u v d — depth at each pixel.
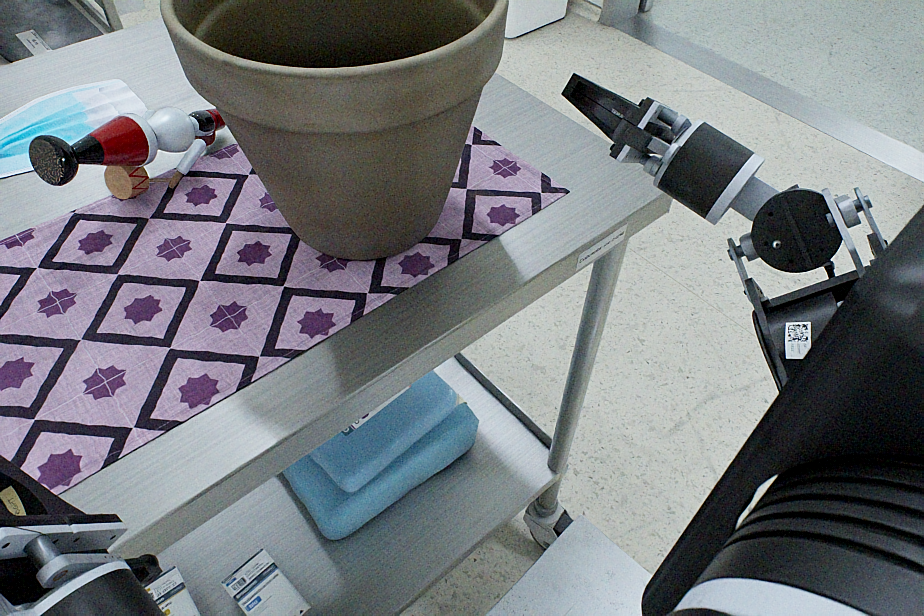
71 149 0.550
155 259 0.605
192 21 0.513
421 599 1.287
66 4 1.741
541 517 1.262
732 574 0.144
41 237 0.620
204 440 0.489
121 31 0.869
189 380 0.521
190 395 0.512
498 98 0.787
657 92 2.458
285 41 0.604
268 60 0.598
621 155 0.476
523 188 0.680
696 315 1.765
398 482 1.041
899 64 2.616
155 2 2.825
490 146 0.724
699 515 0.201
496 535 1.371
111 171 0.633
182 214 0.644
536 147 0.727
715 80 2.518
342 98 0.426
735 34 2.749
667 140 0.513
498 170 0.698
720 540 0.189
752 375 1.643
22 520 0.272
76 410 0.502
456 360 1.283
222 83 0.438
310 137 0.462
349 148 0.471
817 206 0.451
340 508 0.995
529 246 0.627
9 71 0.801
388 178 0.508
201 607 0.985
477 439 1.173
